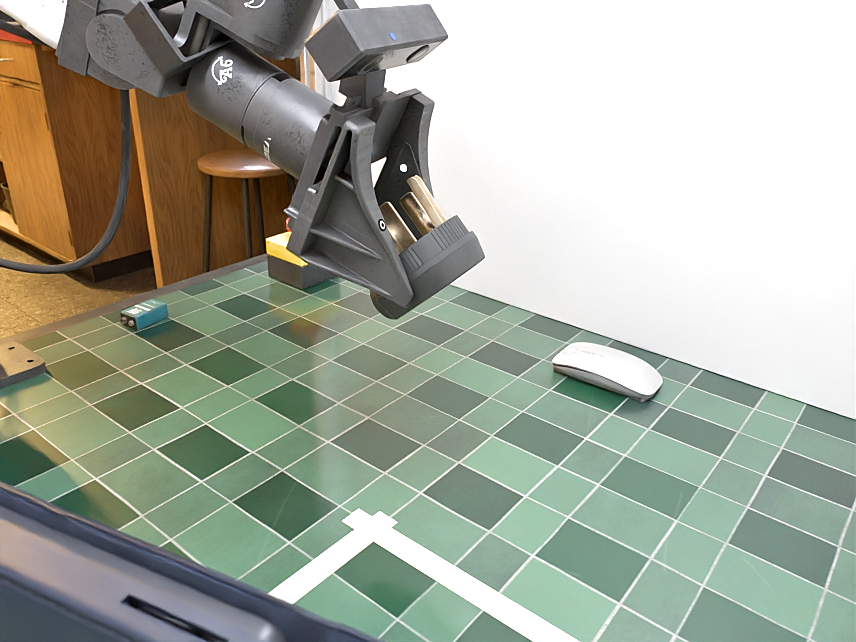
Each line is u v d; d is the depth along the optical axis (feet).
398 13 1.390
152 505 1.717
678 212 2.308
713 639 1.417
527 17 2.414
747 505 1.793
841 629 1.451
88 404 2.107
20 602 0.452
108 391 2.176
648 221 2.382
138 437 1.966
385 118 1.503
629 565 1.592
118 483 1.786
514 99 2.549
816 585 1.557
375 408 2.141
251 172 6.741
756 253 2.196
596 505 1.773
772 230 2.144
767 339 2.262
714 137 2.161
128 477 1.809
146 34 1.417
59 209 8.572
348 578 1.529
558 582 1.539
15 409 2.070
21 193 9.154
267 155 1.541
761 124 2.067
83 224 8.651
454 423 2.082
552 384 2.307
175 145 7.146
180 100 7.040
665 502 1.793
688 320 2.409
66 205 8.418
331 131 1.401
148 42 1.426
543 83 2.457
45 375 2.248
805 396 2.245
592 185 2.468
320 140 1.419
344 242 1.457
